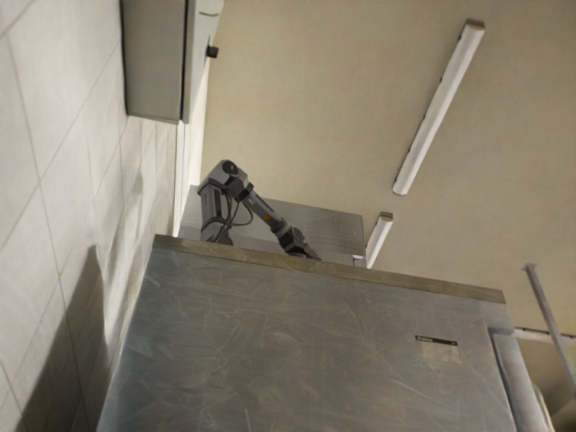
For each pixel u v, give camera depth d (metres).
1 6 0.533
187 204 2.232
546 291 4.614
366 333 0.976
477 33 2.858
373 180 3.734
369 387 0.898
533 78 3.142
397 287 1.075
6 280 0.635
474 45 2.915
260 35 2.983
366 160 3.606
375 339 0.971
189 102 1.105
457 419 0.893
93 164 0.934
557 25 2.916
